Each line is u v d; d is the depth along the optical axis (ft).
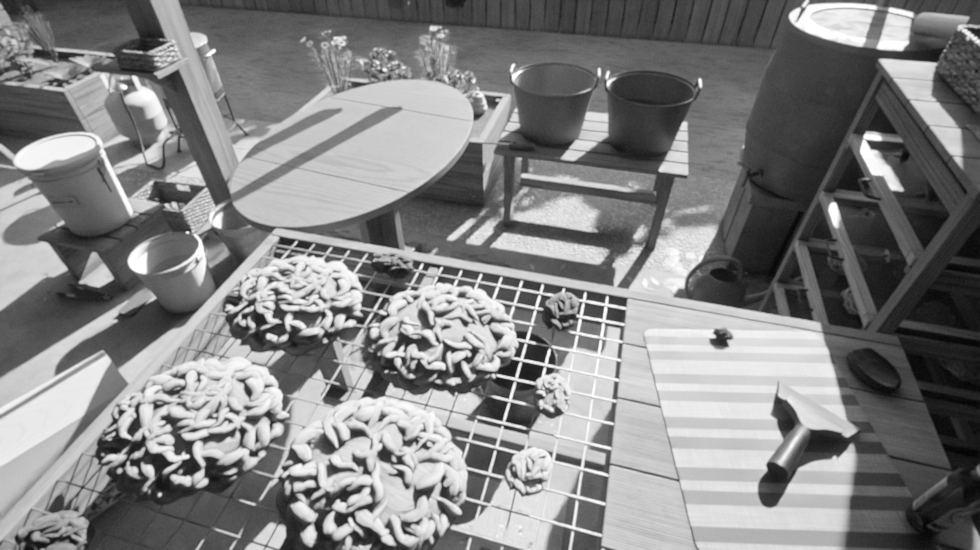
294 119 6.811
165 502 2.624
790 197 7.062
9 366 6.999
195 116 7.778
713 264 8.336
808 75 6.149
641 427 3.075
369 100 7.218
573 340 7.200
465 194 9.543
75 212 7.368
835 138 6.274
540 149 8.132
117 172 10.707
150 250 7.632
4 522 2.715
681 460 2.912
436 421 2.909
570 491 5.625
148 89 11.311
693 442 2.992
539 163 10.741
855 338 3.564
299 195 5.478
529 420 6.227
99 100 11.343
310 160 6.017
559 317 3.599
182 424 2.765
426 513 2.516
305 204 5.353
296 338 3.337
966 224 3.237
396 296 3.578
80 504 3.063
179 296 7.438
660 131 7.556
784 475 2.775
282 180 5.703
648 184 10.097
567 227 9.113
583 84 8.349
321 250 4.470
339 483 2.522
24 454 4.827
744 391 3.245
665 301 3.845
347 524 2.414
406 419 2.860
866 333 3.589
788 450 2.815
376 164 5.929
